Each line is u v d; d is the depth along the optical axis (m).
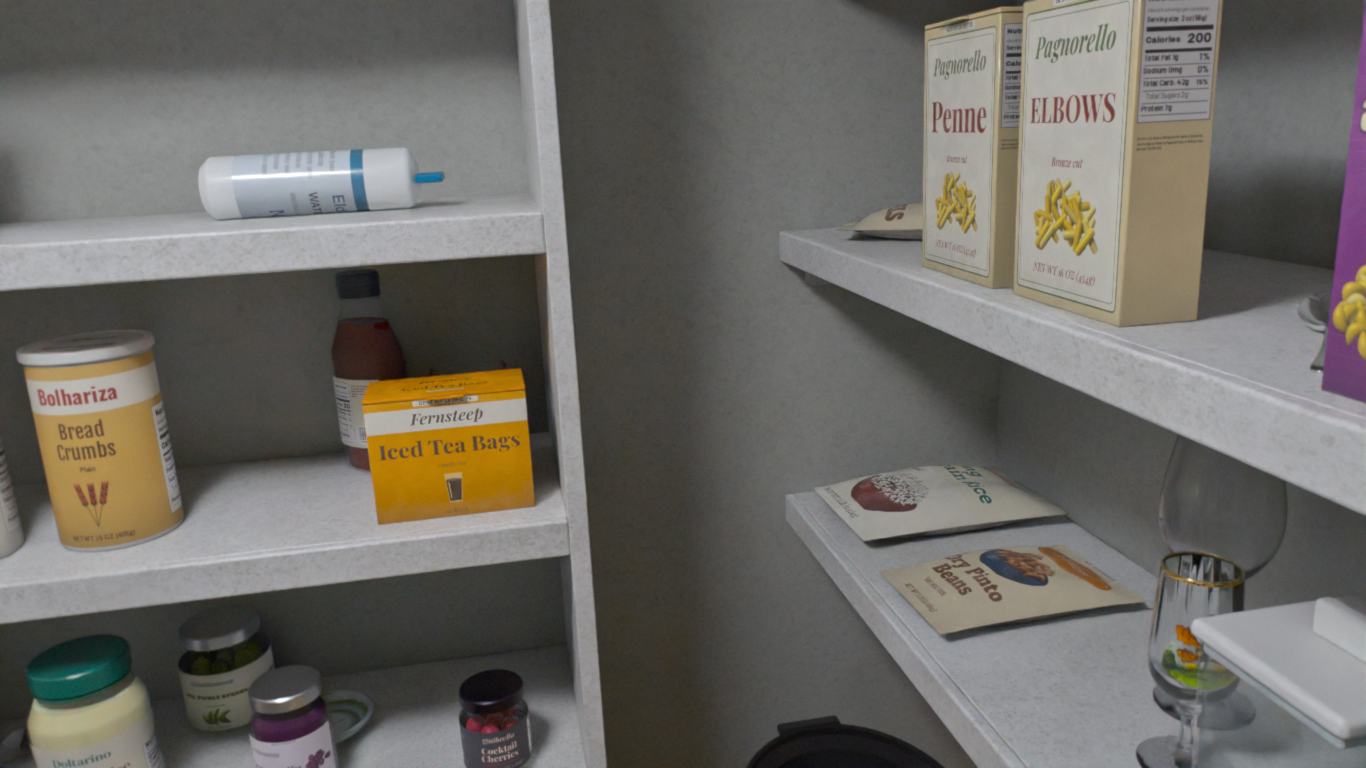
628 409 1.166
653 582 1.224
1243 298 0.642
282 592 1.140
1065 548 1.009
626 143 1.094
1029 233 0.664
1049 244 0.640
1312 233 0.749
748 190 1.132
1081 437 1.079
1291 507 0.794
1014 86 0.684
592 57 1.066
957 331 0.719
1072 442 1.097
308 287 1.067
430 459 0.892
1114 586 0.923
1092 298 0.599
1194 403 0.477
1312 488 0.411
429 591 1.173
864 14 1.110
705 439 1.193
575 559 0.897
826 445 1.225
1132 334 0.558
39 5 0.959
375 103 1.036
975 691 0.793
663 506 1.203
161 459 0.891
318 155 0.895
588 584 0.905
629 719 1.263
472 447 0.897
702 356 1.168
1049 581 0.902
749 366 1.182
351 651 1.172
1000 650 0.851
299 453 1.106
